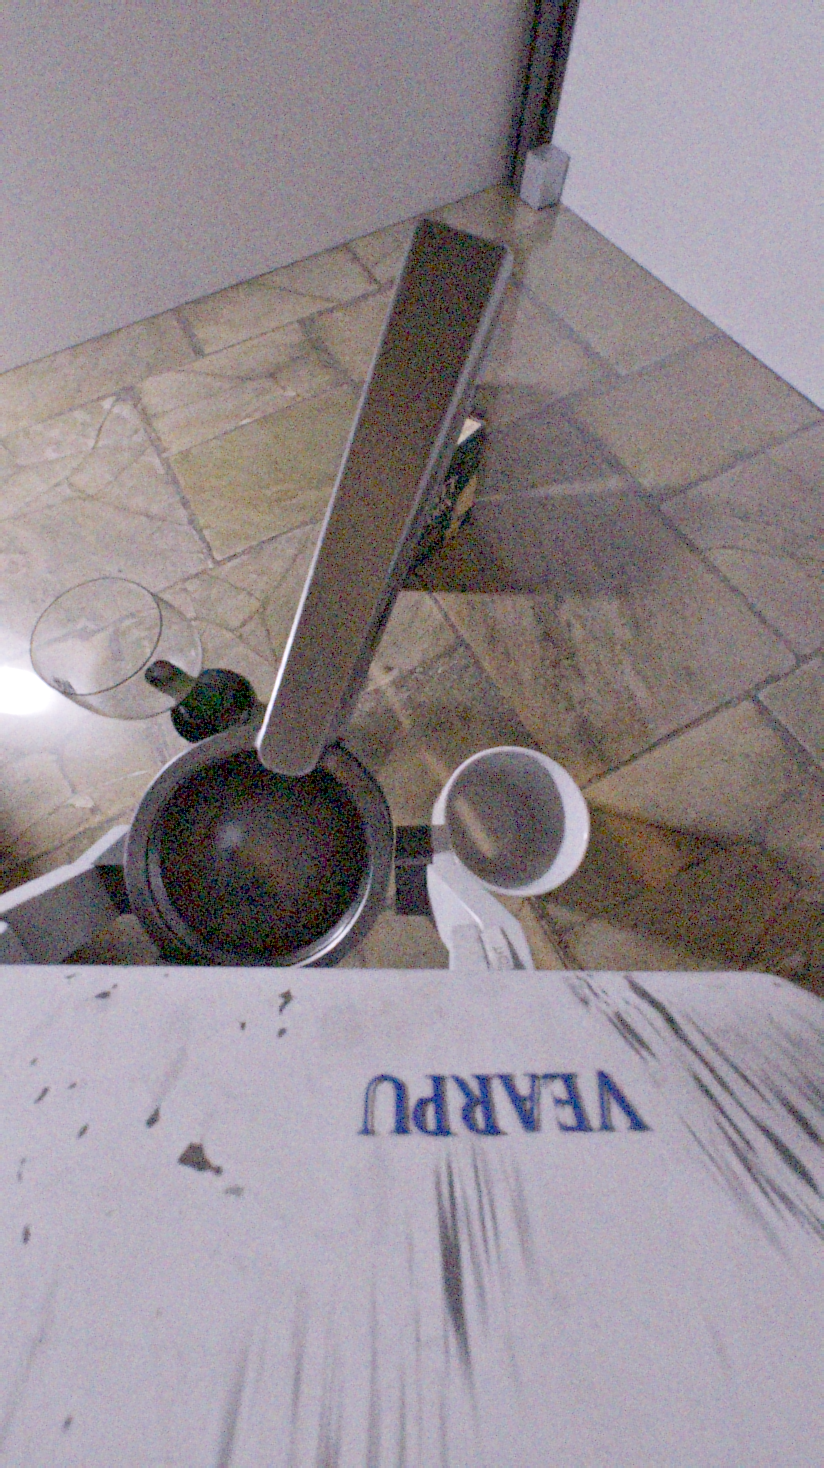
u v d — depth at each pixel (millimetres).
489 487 372
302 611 85
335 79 387
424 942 264
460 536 358
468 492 322
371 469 86
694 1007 51
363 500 86
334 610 85
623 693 309
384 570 86
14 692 330
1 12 293
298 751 84
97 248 405
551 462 378
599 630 325
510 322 438
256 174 413
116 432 413
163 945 89
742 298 395
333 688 84
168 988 56
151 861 91
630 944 259
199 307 467
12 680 334
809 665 309
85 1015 53
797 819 277
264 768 107
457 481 298
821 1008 50
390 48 387
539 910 267
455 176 488
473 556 351
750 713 300
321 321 451
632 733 299
